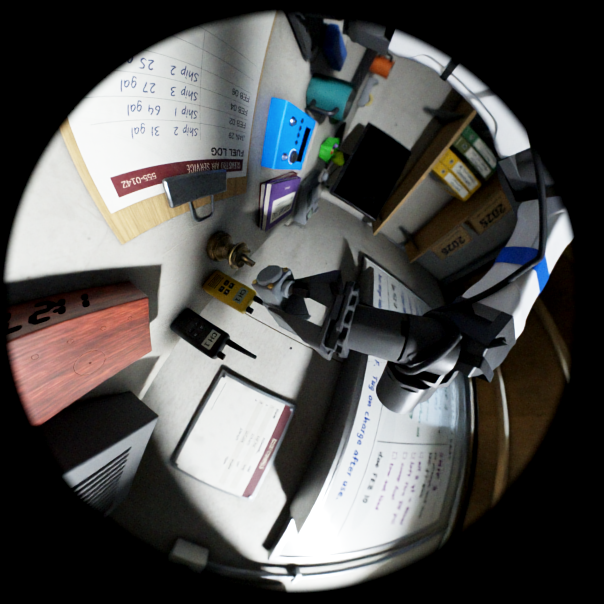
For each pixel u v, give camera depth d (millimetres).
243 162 156
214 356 204
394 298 556
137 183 63
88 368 51
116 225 66
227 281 258
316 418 279
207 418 216
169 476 128
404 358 95
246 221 276
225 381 264
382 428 278
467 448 252
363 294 447
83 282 55
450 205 511
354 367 303
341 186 556
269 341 342
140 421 99
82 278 53
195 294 238
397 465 223
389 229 907
